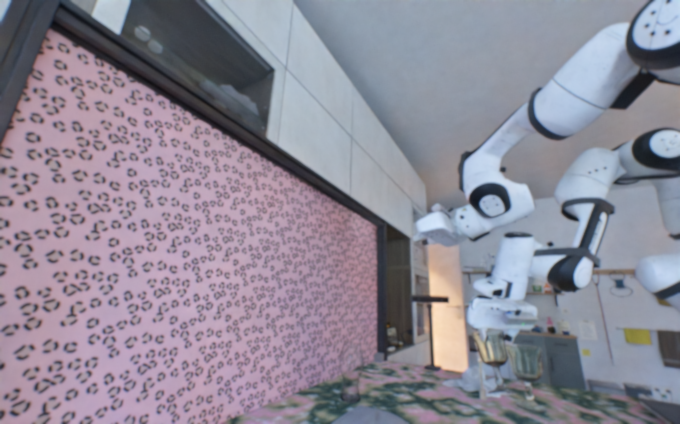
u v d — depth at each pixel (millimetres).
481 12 1499
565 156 2873
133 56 518
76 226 447
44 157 423
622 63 452
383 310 1395
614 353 3258
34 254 403
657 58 372
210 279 639
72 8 440
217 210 674
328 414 691
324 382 956
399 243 2635
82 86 472
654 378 3056
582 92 490
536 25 1555
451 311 3410
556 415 746
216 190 677
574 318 3512
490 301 799
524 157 2925
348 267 1205
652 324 3163
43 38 407
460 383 942
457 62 1813
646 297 3240
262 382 736
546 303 3690
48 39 441
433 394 877
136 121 539
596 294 3464
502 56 1756
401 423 654
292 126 1208
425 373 1137
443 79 1955
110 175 493
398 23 1576
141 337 508
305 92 1323
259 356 737
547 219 3916
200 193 640
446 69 1871
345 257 1191
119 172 506
